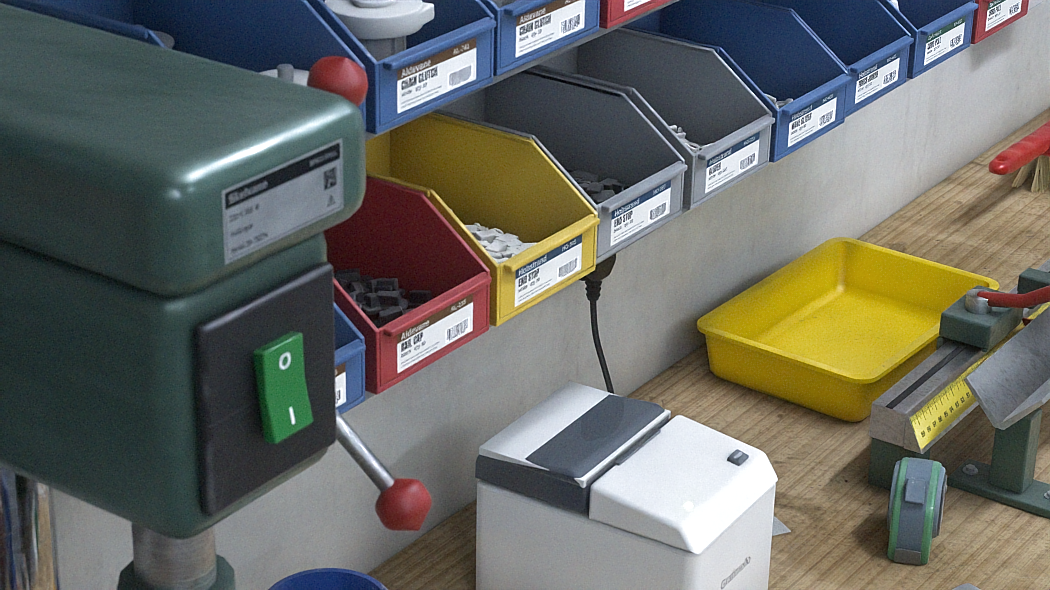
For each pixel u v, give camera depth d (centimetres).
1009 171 215.7
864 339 194.7
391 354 121.6
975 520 167.0
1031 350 172.1
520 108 150.6
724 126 154.9
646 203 141.4
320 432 92.3
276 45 115.6
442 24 122.9
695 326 192.5
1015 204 224.7
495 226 140.7
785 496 169.9
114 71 90.0
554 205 137.2
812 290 200.3
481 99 151.8
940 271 197.6
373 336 120.1
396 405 156.8
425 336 123.8
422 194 128.6
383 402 155.3
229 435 87.2
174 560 94.5
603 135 147.1
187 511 87.7
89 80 89.0
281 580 139.9
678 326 189.8
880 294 201.8
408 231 130.0
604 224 137.8
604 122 146.7
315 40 113.8
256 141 83.7
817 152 204.0
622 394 184.6
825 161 205.9
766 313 194.3
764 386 184.5
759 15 163.2
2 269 88.5
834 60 160.7
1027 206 224.3
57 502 129.7
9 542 101.0
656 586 145.7
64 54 91.8
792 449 176.7
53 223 84.1
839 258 203.2
